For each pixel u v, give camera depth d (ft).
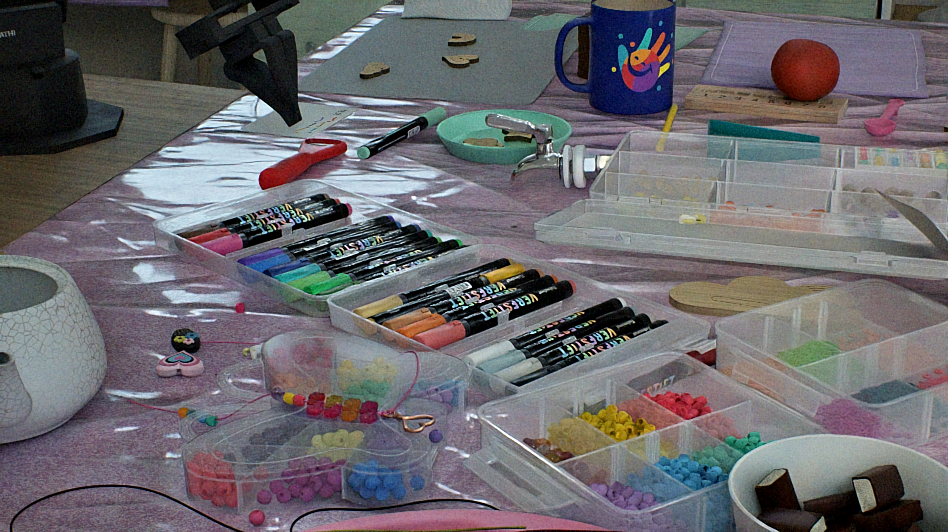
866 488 2.490
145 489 2.815
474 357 3.218
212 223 3.956
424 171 4.485
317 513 2.742
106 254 3.897
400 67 5.530
